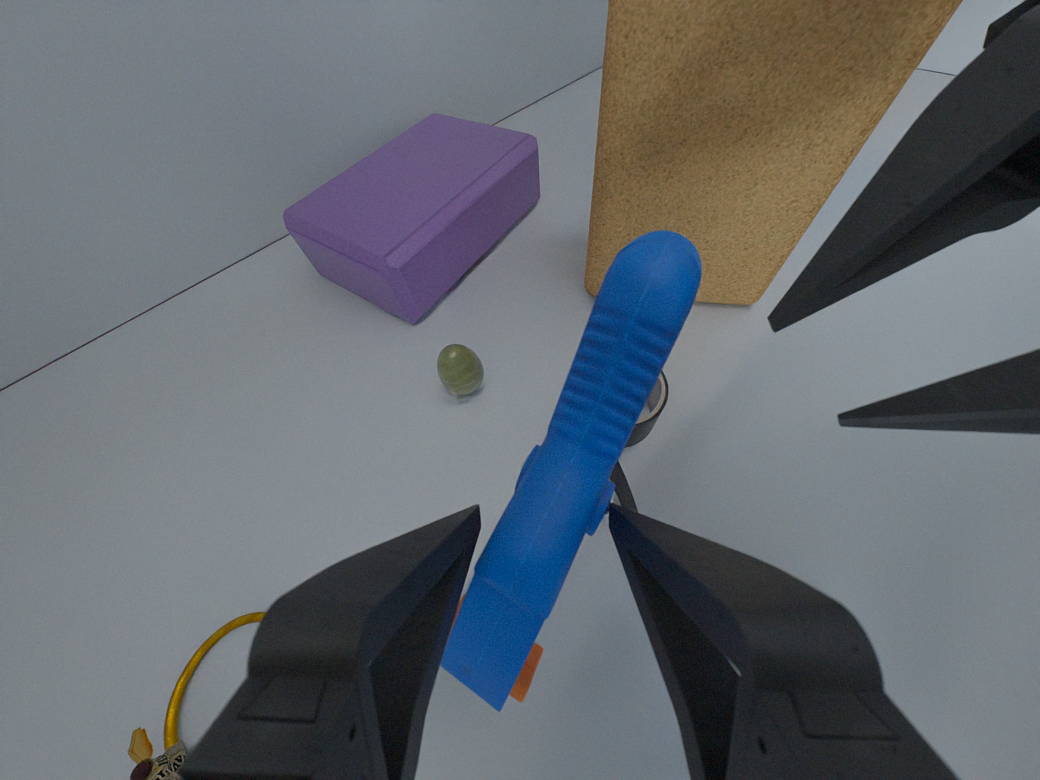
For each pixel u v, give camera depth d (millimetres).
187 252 381
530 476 124
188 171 346
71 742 196
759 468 242
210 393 317
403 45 408
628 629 201
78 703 205
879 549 211
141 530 256
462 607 119
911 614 194
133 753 171
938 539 211
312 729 53
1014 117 75
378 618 66
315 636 61
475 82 490
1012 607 191
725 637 63
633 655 195
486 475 256
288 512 254
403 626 97
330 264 336
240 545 245
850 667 55
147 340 361
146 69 294
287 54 346
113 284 355
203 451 287
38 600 237
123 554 248
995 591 196
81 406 323
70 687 210
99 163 305
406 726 79
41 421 317
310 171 416
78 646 221
